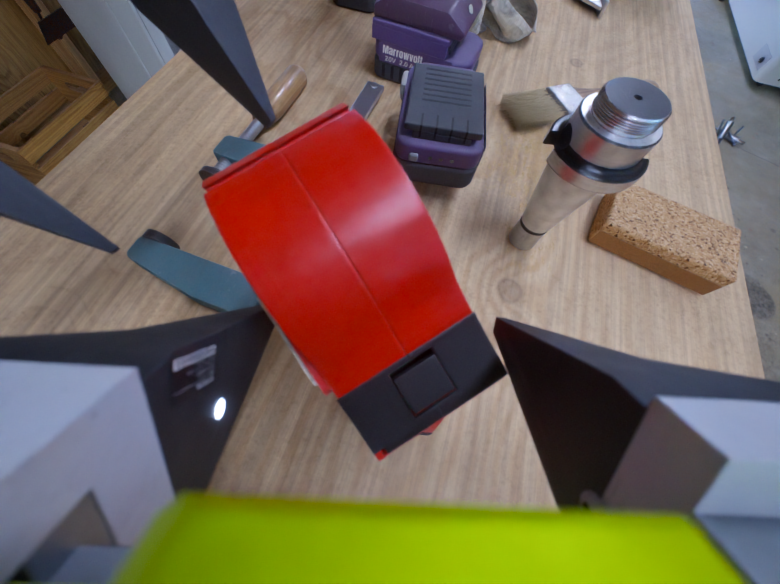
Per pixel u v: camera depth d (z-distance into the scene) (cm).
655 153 35.2
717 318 26.9
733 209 139.4
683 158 35.2
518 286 27.0
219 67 10.6
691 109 39.1
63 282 24.6
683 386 5.4
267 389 22.2
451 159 25.3
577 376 6.4
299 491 19.8
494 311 25.9
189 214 27.9
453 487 20.5
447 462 21.0
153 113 32.9
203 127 32.5
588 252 29.0
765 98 176.7
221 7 9.5
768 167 152.6
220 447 7.2
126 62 94.2
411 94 25.2
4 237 25.9
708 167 34.8
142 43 83.1
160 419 5.0
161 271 23.3
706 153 35.8
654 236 26.4
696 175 34.2
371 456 20.9
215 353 6.6
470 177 27.0
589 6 48.4
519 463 21.3
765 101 175.5
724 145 157.4
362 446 21.1
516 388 9.1
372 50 40.0
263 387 22.3
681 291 27.8
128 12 76.3
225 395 7.3
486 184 31.7
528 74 40.0
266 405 21.8
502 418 22.4
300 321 7.6
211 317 8.0
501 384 23.4
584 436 6.1
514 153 33.8
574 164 18.5
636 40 45.1
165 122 32.5
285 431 21.2
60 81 120.3
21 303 23.7
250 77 10.5
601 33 45.3
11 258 25.1
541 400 7.7
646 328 26.1
